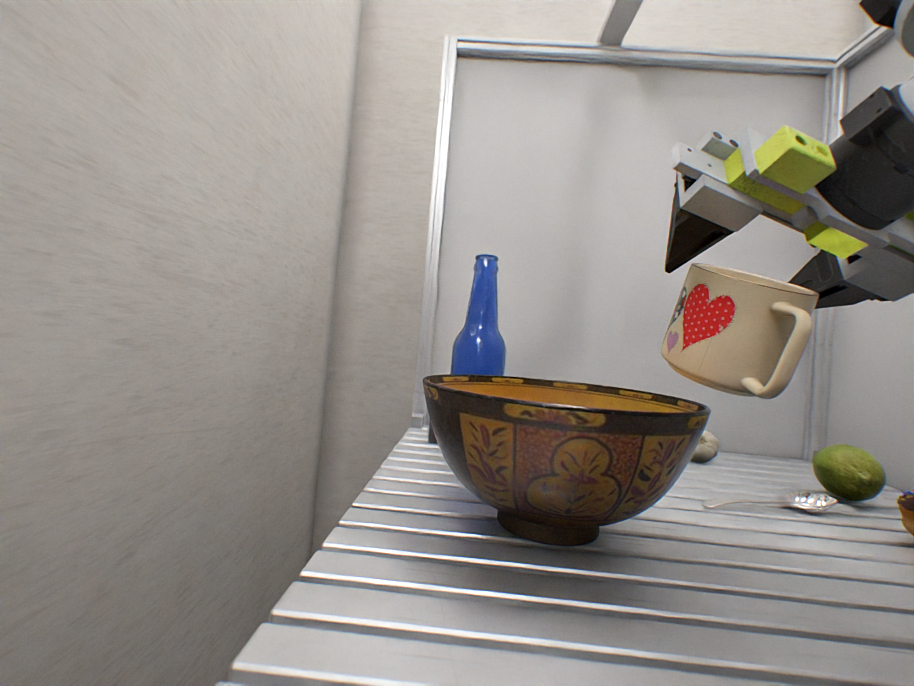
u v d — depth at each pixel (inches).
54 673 12.70
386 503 14.69
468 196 28.98
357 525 13.00
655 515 15.64
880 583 12.27
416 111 35.31
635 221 28.43
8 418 10.82
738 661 8.35
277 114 23.13
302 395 29.92
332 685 7.18
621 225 28.46
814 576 12.36
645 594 10.42
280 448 27.05
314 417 32.67
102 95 12.66
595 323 28.36
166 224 15.66
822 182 10.64
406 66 35.45
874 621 10.09
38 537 11.86
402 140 35.29
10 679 11.43
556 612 9.42
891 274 11.88
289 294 26.48
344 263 35.19
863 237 10.67
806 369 27.66
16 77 10.35
